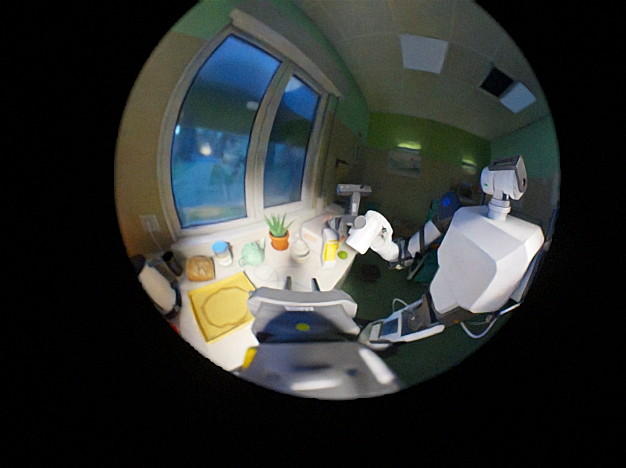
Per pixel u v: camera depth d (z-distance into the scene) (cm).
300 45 34.5
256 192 56.2
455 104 81.9
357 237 25.4
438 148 167.3
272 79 44.6
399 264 27.3
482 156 94.4
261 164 56.9
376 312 46.6
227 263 22.1
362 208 247.1
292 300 5.1
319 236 57.3
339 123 123.7
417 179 195.4
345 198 188.2
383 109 211.5
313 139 95.0
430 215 128.0
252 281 22.9
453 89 58.8
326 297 6.5
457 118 108.2
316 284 10.2
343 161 131.6
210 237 24.1
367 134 242.6
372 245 30.7
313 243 59.3
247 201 52.2
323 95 89.6
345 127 139.2
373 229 26.0
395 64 76.8
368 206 240.1
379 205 228.4
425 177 186.1
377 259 144.9
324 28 37.7
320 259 52.1
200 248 15.3
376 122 235.3
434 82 72.2
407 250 30.2
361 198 256.1
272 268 36.4
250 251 32.2
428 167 182.2
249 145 48.8
